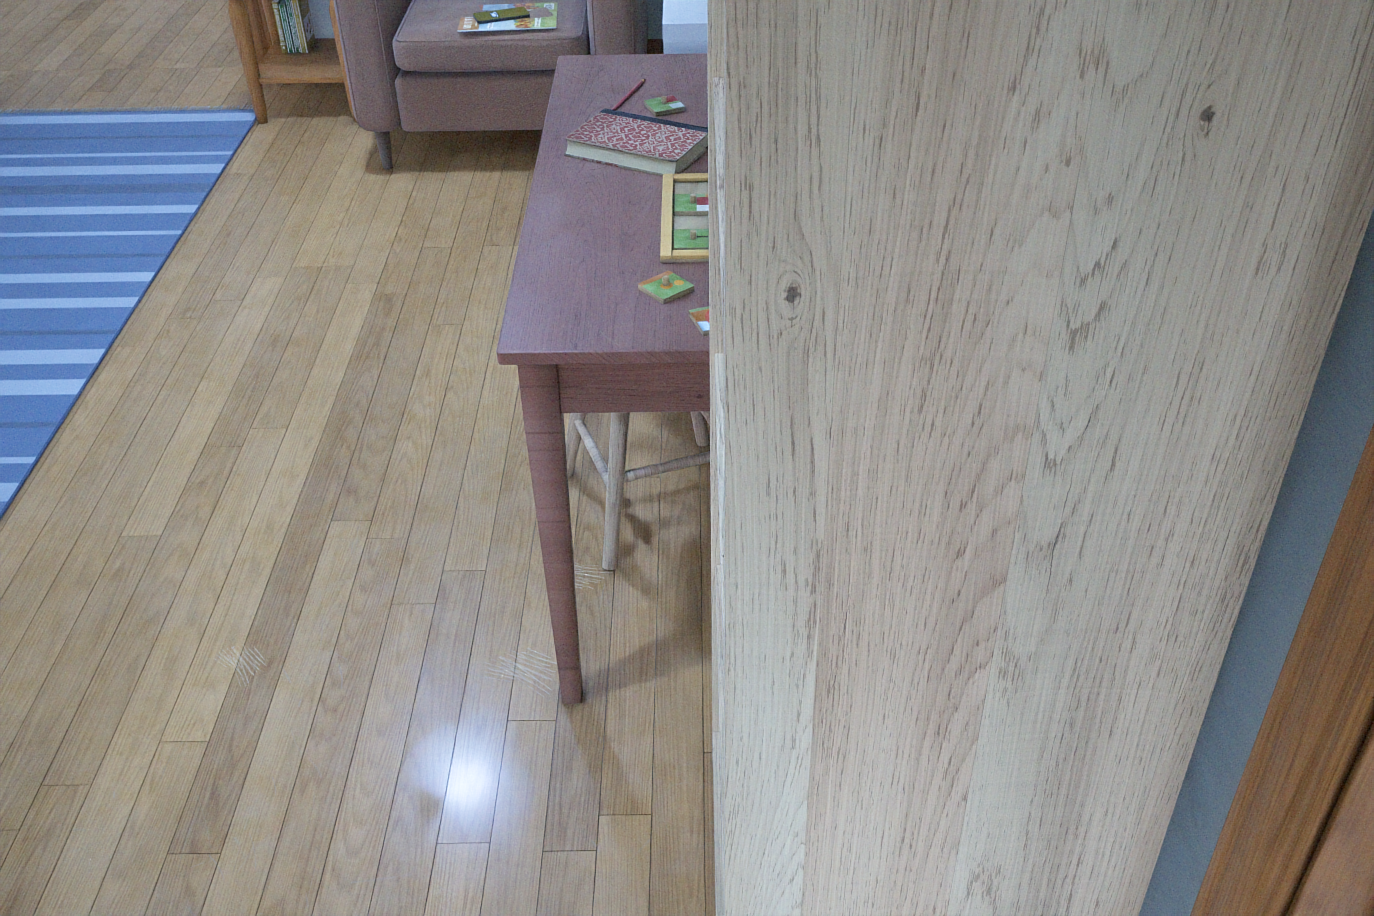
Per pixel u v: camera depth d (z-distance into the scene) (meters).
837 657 0.815
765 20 0.573
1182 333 0.671
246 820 2.079
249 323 3.269
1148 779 0.887
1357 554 0.673
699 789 2.112
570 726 2.220
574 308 1.871
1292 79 0.589
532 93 3.764
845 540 0.756
